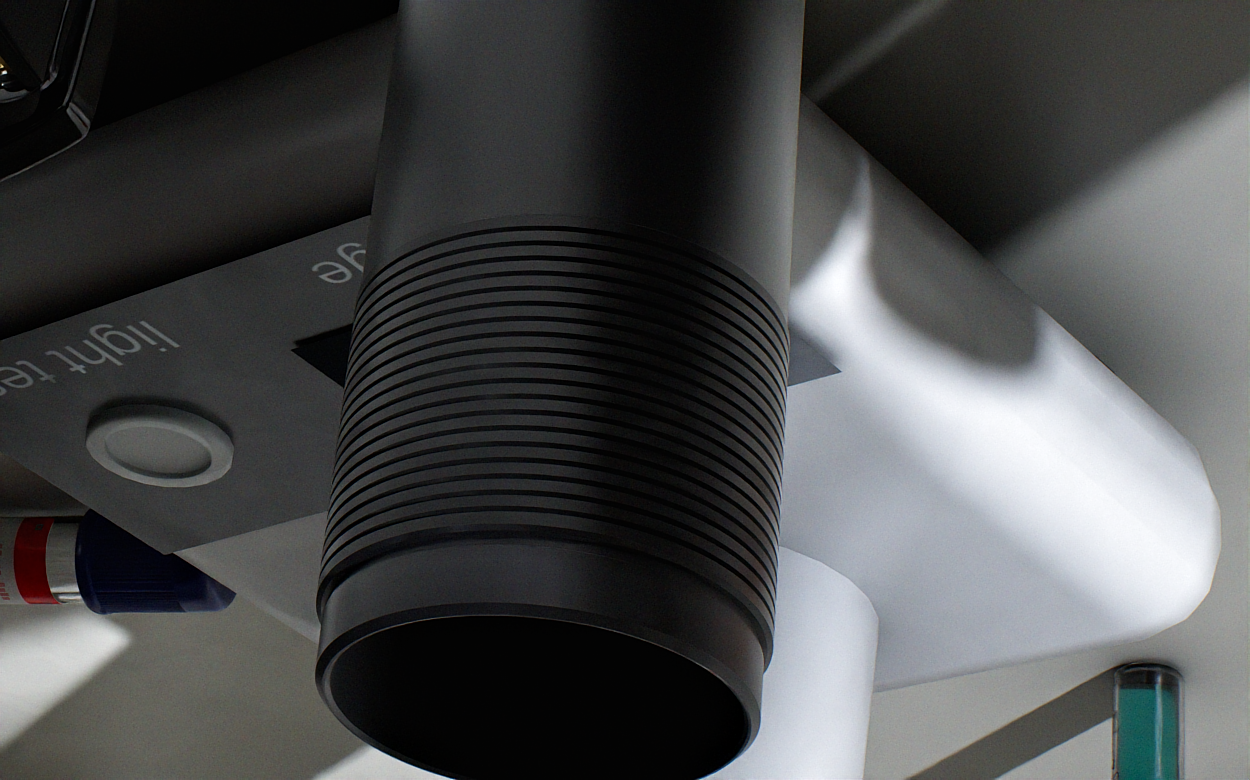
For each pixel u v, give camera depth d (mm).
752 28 249
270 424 390
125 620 524
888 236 360
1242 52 358
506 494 225
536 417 227
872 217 358
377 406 236
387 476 231
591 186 237
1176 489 396
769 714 387
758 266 241
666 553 223
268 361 378
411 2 259
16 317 384
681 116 242
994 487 379
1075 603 397
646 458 226
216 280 364
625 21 245
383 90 349
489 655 251
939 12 360
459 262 237
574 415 227
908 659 417
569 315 231
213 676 537
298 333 371
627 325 231
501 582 222
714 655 223
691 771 239
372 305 244
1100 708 497
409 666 248
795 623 393
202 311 370
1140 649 479
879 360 362
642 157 239
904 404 367
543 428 227
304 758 559
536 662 251
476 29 249
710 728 239
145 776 577
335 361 374
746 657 227
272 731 552
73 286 378
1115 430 388
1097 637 404
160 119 376
